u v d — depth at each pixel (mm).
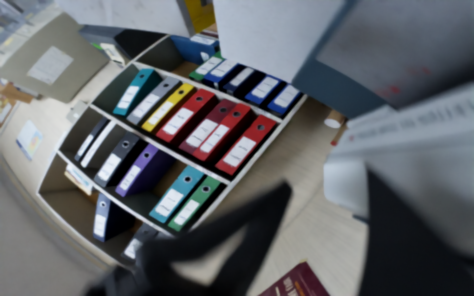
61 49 640
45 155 970
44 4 482
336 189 136
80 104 957
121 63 786
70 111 951
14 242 563
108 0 149
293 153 982
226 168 647
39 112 1020
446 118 51
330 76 121
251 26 147
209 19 210
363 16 53
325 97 155
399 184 71
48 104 1029
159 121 673
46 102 1032
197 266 890
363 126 133
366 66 89
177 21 183
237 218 62
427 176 54
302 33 129
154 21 195
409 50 57
